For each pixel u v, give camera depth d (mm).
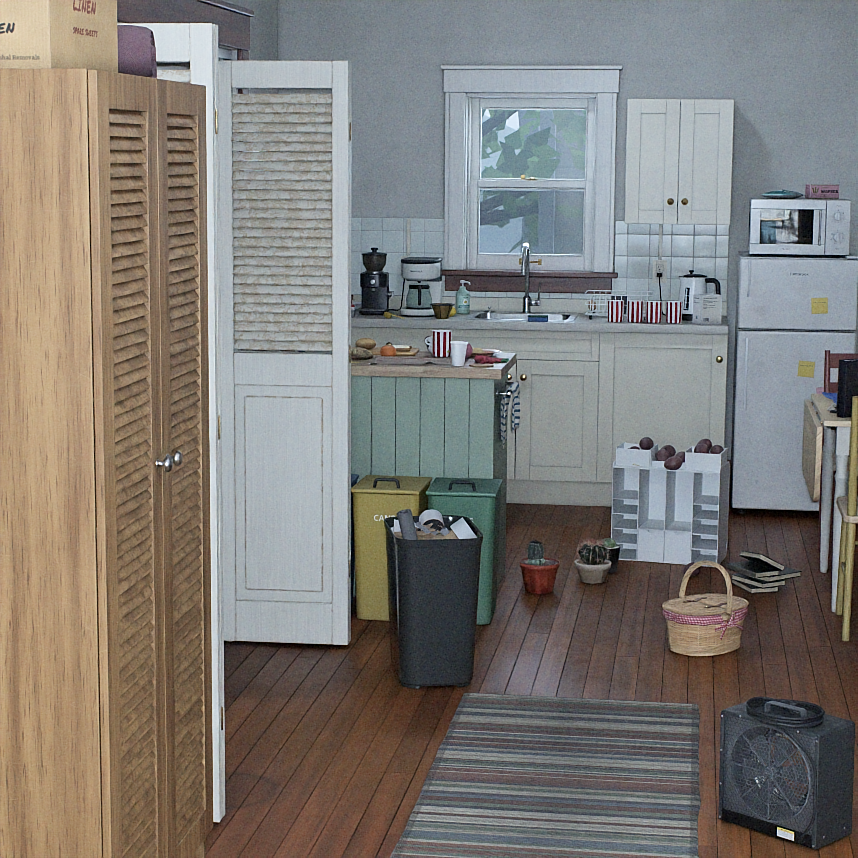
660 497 7948
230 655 6292
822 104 9079
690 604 6404
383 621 6767
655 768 5149
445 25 9291
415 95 9364
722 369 8772
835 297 8570
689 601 6427
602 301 9360
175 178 4009
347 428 6269
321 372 6252
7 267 3519
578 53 9215
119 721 3693
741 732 4691
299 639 6399
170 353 3988
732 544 8160
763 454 8724
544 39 9229
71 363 3528
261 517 6352
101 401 3532
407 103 9376
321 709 5689
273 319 6249
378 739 5401
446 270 9413
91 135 3459
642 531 7781
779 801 4693
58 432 3552
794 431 8687
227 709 5684
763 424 8704
